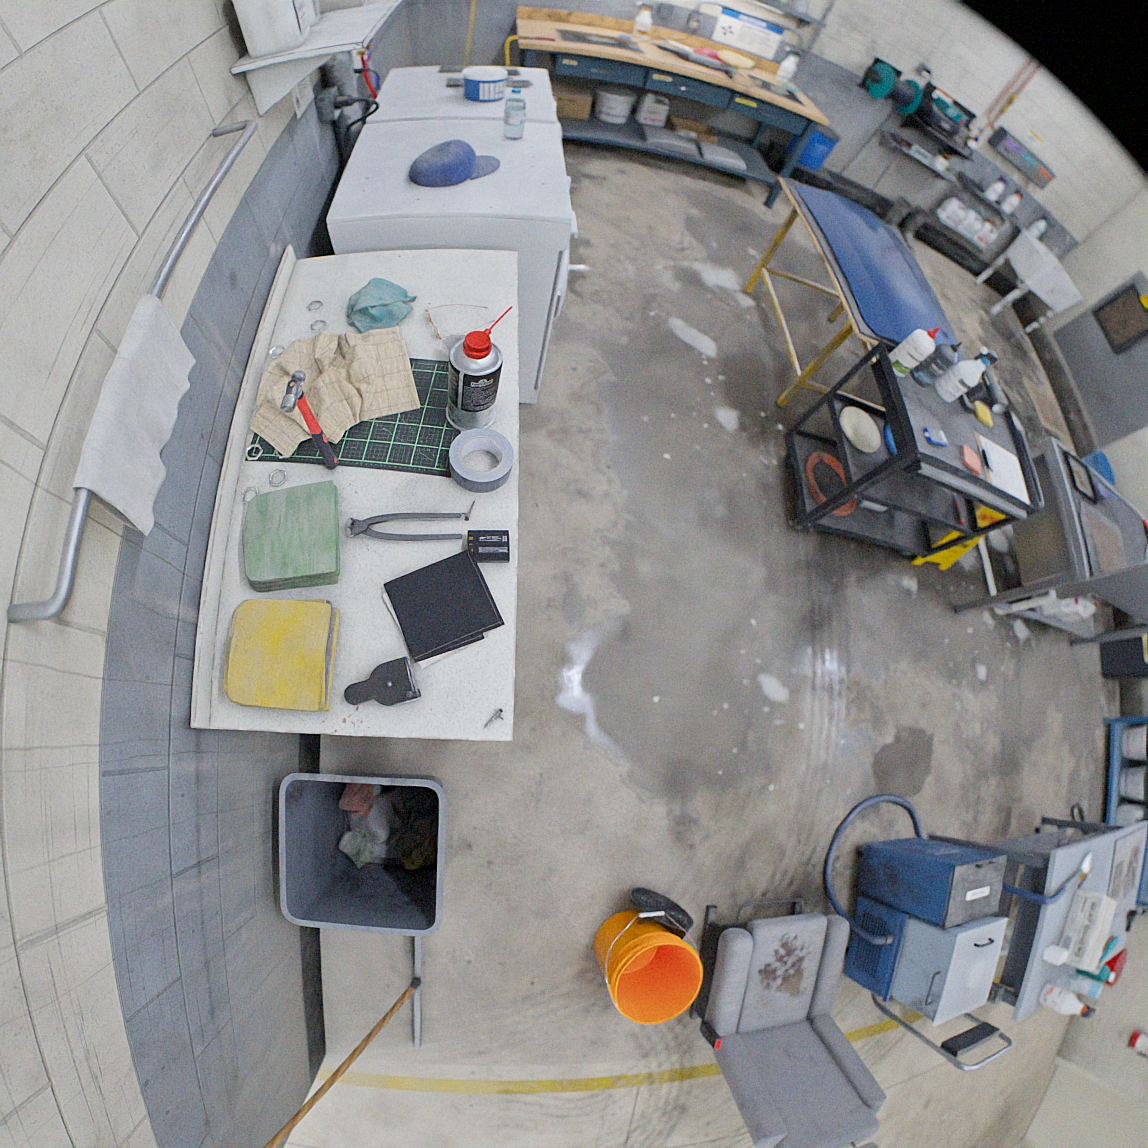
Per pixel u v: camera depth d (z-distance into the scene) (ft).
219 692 3.168
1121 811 5.464
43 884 1.642
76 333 1.418
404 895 4.983
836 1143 3.151
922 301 3.664
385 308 3.175
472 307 3.271
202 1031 2.879
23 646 1.555
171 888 2.733
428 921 4.321
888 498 4.661
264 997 4.073
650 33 3.531
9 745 1.496
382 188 3.100
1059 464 3.391
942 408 3.540
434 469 3.208
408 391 3.218
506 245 3.481
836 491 5.695
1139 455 4.066
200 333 2.397
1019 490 3.499
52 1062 1.446
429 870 5.857
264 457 3.216
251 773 4.047
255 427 3.203
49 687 1.732
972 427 3.537
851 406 4.706
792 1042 4.676
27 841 1.573
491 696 3.166
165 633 2.670
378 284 3.088
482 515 3.206
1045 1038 5.814
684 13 2.764
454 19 3.733
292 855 4.342
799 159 5.380
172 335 1.703
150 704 2.557
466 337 2.432
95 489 1.490
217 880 3.370
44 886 1.647
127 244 1.467
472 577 3.165
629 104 5.326
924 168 4.162
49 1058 1.435
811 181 6.392
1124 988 4.296
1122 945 3.341
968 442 3.527
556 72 4.238
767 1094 3.936
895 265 3.679
